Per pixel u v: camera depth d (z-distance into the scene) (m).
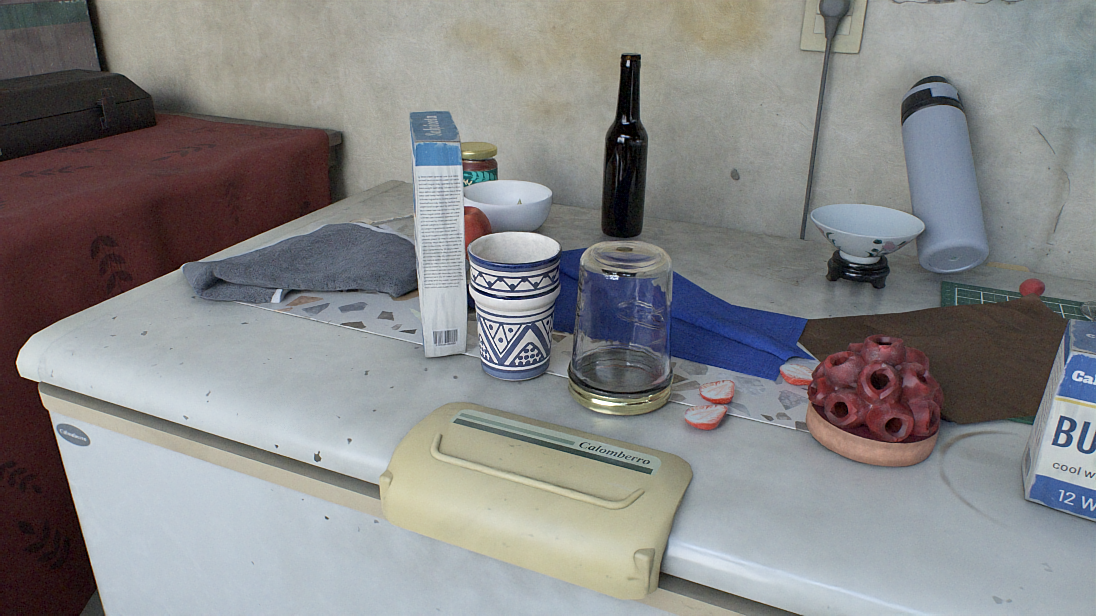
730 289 0.923
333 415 0.680
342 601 0.736
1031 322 0.844
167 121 1.489
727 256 1.020
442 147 0.687
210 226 1.209
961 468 0.616
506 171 1.367
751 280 0.948
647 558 0.535
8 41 1.441
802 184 1.176
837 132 1.131
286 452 0.682
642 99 1.226
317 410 0.687
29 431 0.995
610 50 1.218
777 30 1.114
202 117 1.550
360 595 0.722
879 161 1.123
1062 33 0.985
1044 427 0.553
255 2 1.447
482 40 1.297
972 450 0.638
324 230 1.027
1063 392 0.537
